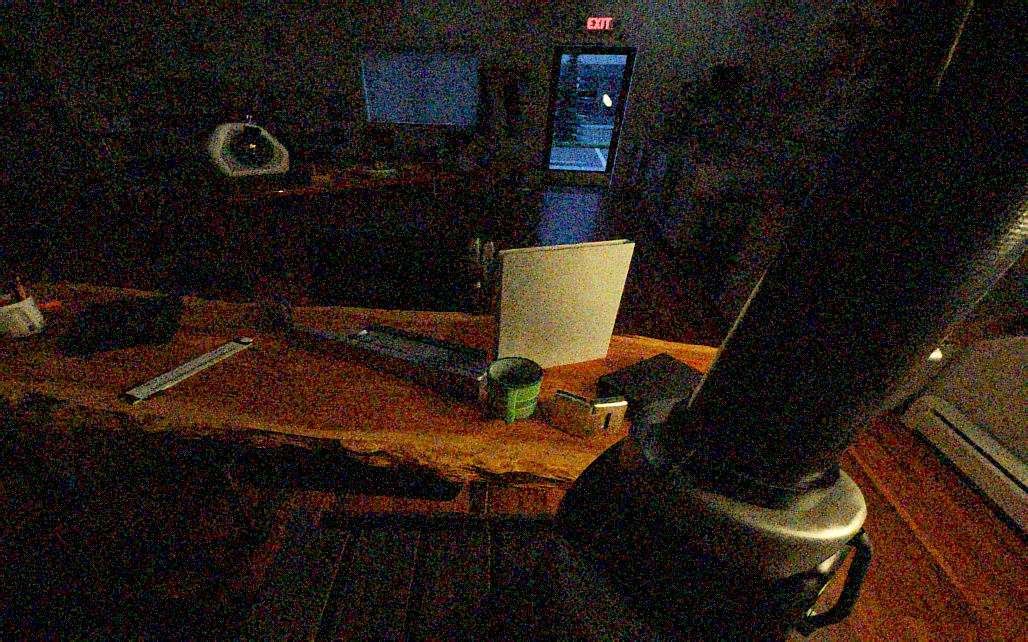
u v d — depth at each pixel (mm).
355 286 1221
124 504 1304
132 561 1147
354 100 6158
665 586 224
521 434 699
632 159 6107
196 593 1077
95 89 4685
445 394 789
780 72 3230
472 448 668
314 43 5792
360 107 6204
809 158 2738
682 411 233
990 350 1488
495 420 728
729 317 2238
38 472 1198
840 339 158
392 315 1069
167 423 708
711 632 207
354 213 4605
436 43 5592
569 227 4290
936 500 1386
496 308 769
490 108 5932
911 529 1288
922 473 1488
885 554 1214
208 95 6406
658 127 5815
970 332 351
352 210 4724
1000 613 1078
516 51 5521
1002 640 1023
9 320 896
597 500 260
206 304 1101
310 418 722
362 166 3360
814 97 2733
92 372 825
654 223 4510
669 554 228
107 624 672
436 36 5546
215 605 1053
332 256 1180
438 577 408
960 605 1093
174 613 695
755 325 182
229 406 745
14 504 1296
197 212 4493
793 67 3047
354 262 1183
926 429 1597
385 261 1171
